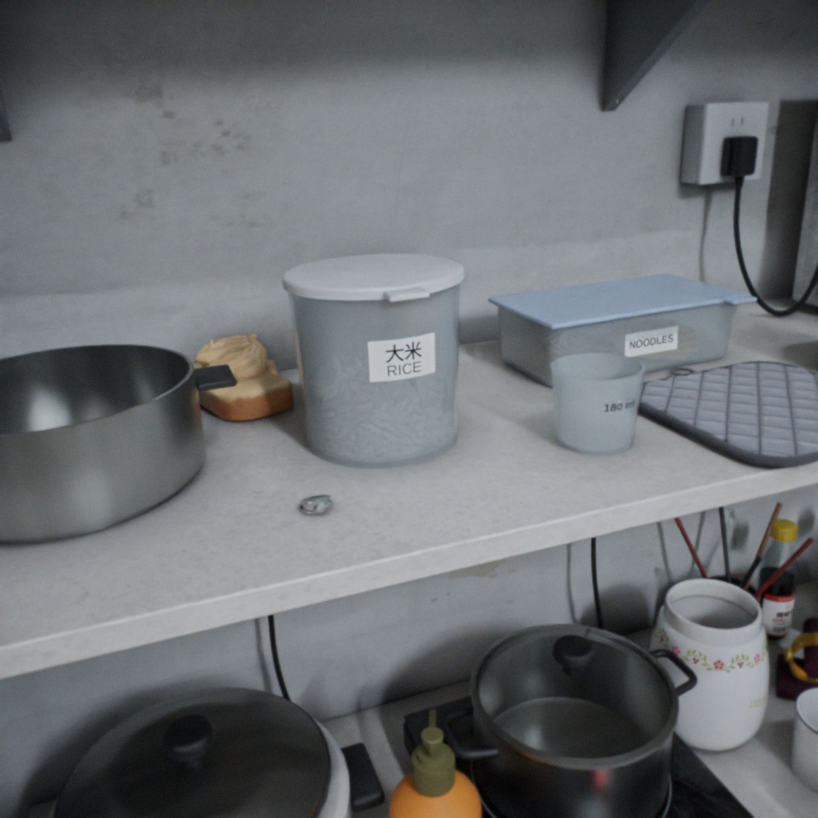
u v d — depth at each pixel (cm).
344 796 67.3
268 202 76.4
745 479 54.7
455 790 66.3
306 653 95.2
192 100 71.2
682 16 71.2
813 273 91.7
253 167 74.9
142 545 49.3
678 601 96.2
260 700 74.3
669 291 78.9
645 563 109.8
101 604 43.4
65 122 68.4
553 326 69.1
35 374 64.3
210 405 69.4
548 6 79.6
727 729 88.1
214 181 74.1
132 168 71.3
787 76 91.9
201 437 58.5
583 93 83.9
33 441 47.2
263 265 78.2
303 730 70.8
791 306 97.6
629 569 109.1
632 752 70.5
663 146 89.3
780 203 97.6
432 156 80.5
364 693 100.2
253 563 46.8
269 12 71.0
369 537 49.0
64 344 74.3
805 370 71.8
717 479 54.4
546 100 82.8
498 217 85.2
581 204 88.1
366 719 98.9
